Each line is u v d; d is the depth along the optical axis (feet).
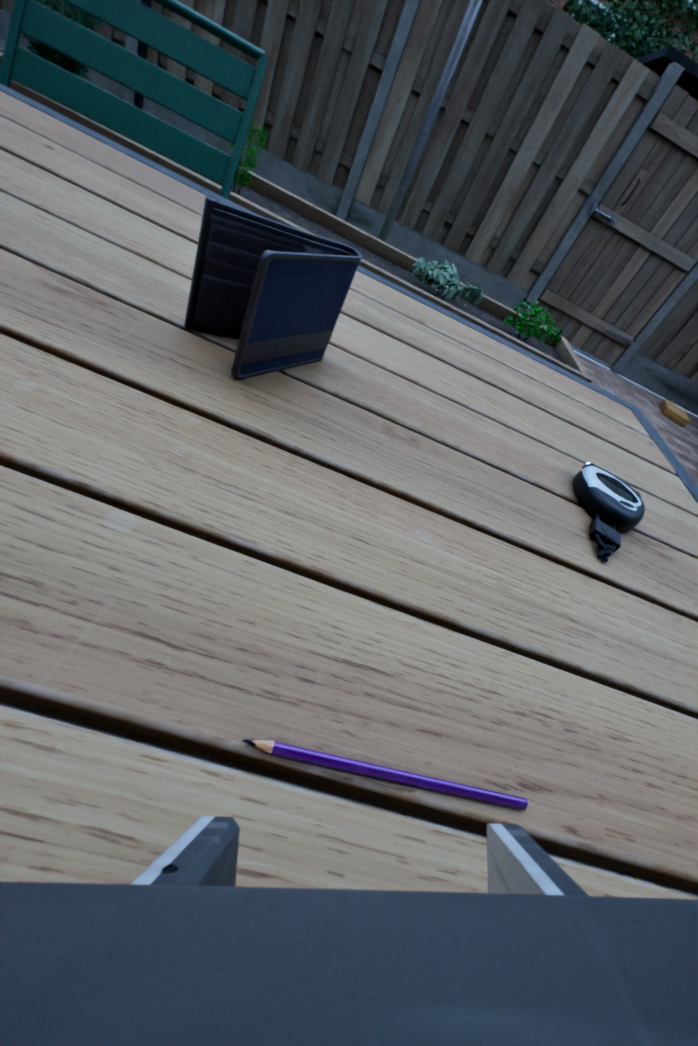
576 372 5.782
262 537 0.786
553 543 1.152
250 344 1.038
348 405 1.216
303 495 0.902
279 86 11.812
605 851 0.640
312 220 6.385
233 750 0.544
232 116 2.997
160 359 1.020
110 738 0.498
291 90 11.745
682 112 11.120
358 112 11.928
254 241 1.073
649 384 15.158
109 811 0.455
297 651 0.662
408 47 11.010
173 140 2.999
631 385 14.725
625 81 10.912
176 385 0.978
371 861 0.515
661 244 12.710
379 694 0.667
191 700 0.558
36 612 0.556
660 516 1.564
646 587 1.188
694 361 14.527
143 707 0.532
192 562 0.694
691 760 0.826
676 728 0.868
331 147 12.349
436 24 10.801
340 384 1.283
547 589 1.012
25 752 0.461
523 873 0.281
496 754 0.675
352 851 0.515
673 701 0.925
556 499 1.328
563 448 1.637
